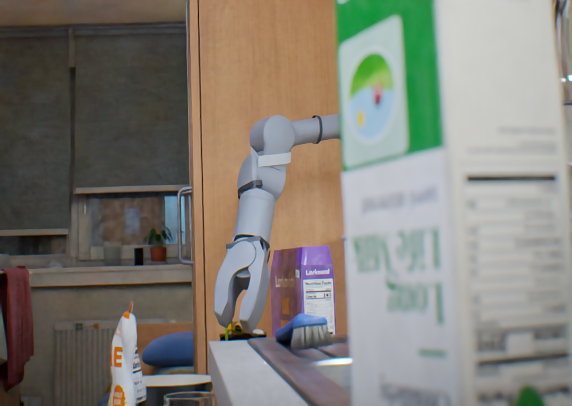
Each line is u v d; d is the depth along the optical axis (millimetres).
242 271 1636
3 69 6437
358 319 421
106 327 6095
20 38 6482
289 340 1292
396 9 399
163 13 6297
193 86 2046
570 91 851
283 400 693
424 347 369
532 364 358
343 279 1987
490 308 355
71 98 6606
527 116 376
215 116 2036
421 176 376
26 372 6121
